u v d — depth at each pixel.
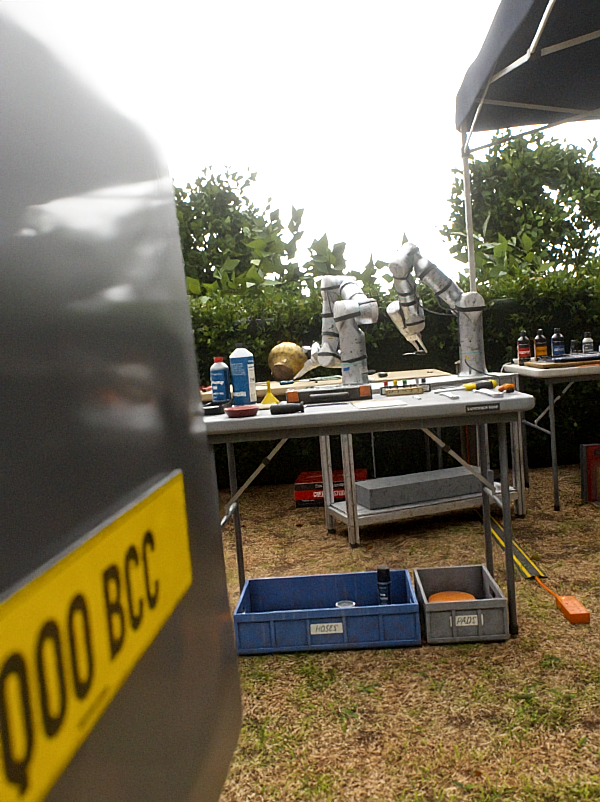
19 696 0.364
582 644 2.164
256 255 10.879
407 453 4.875
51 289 0.454
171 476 0.674
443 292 3.660
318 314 4.784
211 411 2.360
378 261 9.364
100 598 0.478
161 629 0.619
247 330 4.864
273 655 2.258
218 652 0.766
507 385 2.209
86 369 0.509
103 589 0.485
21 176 0.430
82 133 0.541
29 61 0.461
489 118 4.316
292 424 2.143
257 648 2.254
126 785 0.505
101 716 0.477
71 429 0.482
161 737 0.588
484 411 2.110
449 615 2.214
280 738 1.756
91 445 0.514
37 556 0.416
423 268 3.629
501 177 48.036
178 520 0.681
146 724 0.557
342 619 2.227
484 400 2.111
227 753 0.753
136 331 0.619
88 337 0.511
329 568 3.069
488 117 4.316
